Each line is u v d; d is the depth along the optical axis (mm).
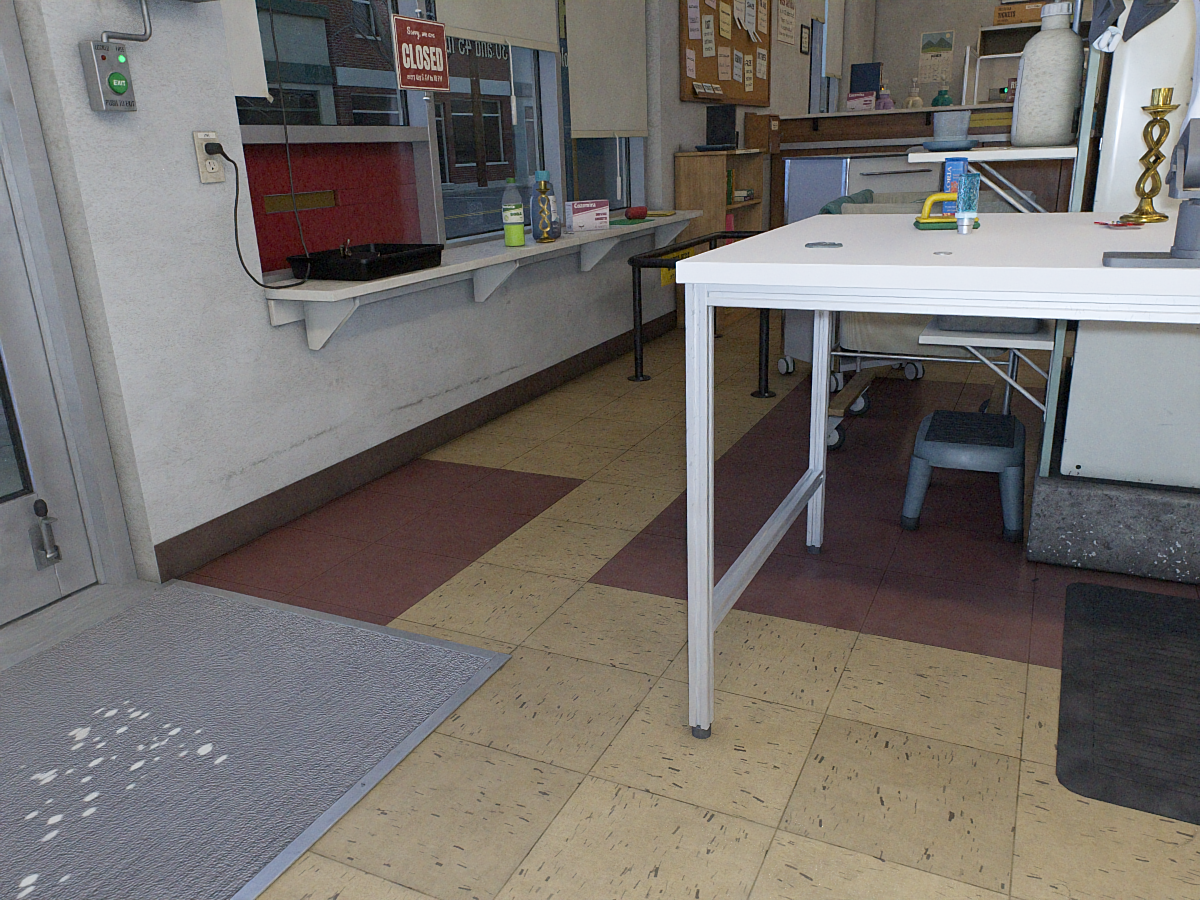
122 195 1993
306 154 2653
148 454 2115
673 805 1387
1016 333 2115
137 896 1253
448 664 1783
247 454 2379
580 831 1342
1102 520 2027
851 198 2755
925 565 2127
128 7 1964
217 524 2309
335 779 1468
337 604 2052
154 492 2140
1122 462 2022
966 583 2035
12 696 1739
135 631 1960
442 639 1875
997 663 1725
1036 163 5609
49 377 2034
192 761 1527
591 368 4120
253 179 2490
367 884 1261
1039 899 1196
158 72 2042
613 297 4260
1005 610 1915
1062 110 2104
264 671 1786
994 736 1518
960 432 2316
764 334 3522
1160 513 1973
